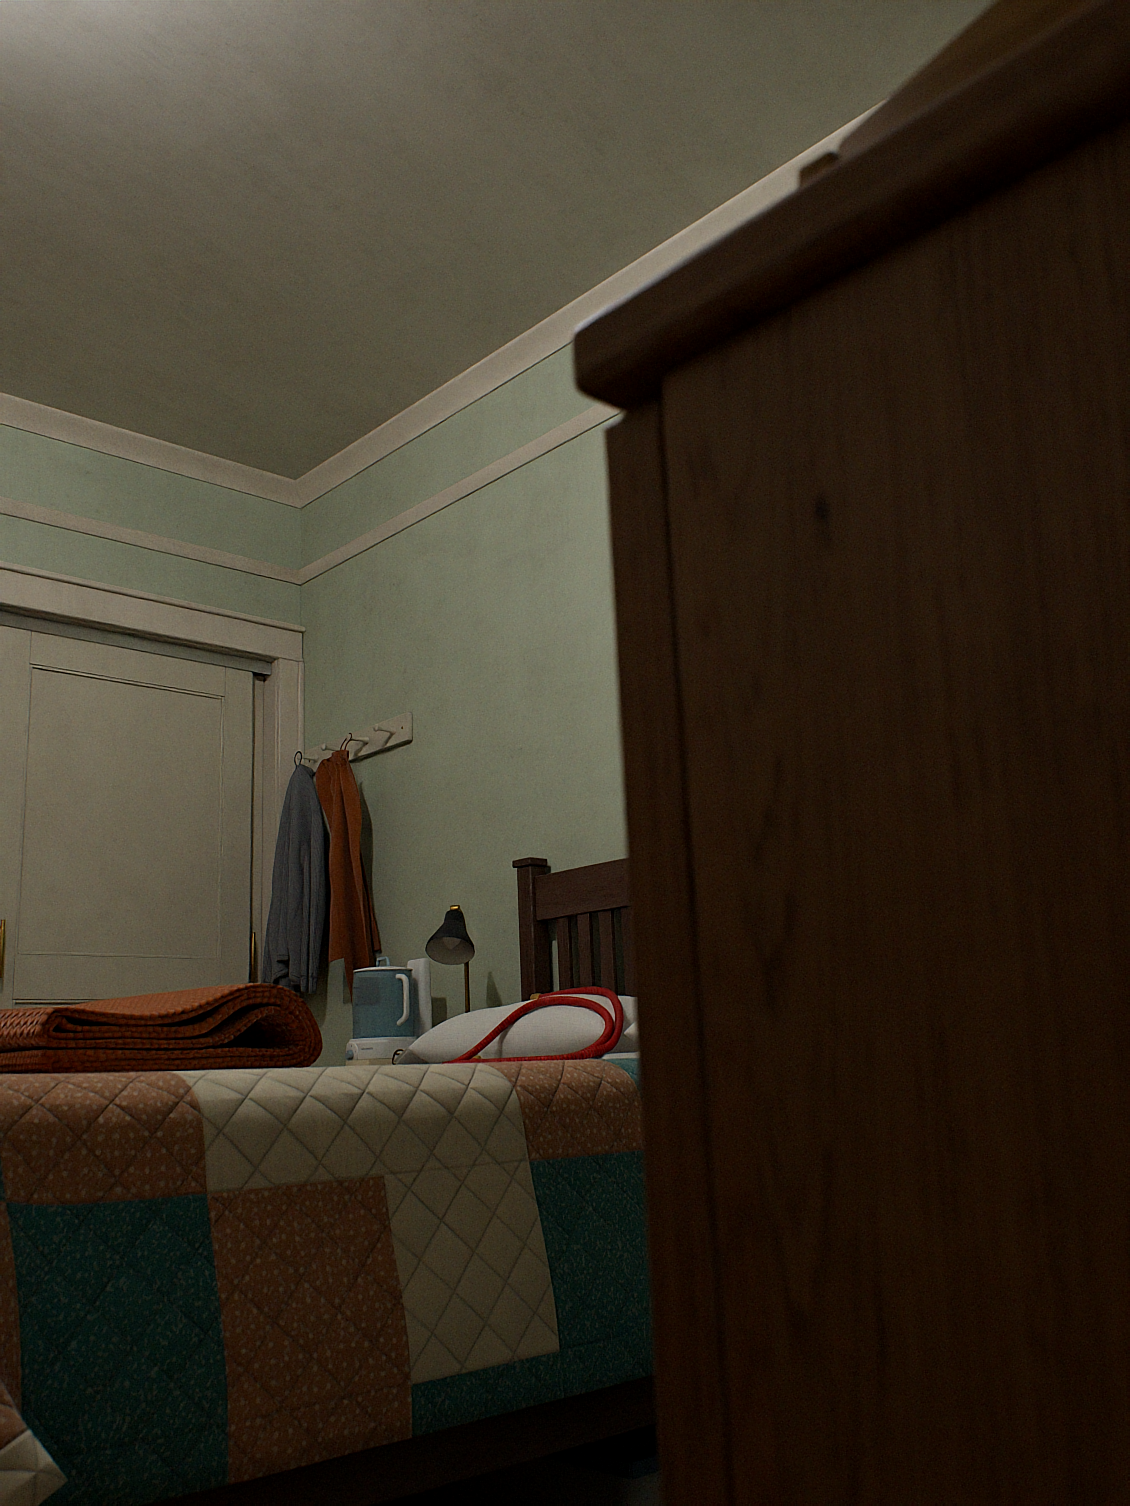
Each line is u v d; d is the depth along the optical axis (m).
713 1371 0.248
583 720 3.648
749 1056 0.248
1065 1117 0.202
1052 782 0.211
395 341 3.981
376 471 4.580
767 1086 0.244
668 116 3.092
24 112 2.992
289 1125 1.291
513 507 3.994
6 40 2.786
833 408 0.252
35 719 4.147
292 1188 1.268
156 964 4.242
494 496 4.070
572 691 3.696
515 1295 1.379
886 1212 0.223
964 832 0.221
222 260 3.556
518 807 3.804
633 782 0.282
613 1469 1.554
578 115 3.076
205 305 3.757
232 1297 1.185
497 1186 1.420
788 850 0.247
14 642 4.140
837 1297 0.228
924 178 0.234
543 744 3.758
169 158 3.159
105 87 2.928
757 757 0.255
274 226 3.425
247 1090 1.291
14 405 4.208
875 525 0.242
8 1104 1.131
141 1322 1.124
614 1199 1.523
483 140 3.144
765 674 0.257
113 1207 1.154
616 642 0.292
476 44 2.852
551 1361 1.383
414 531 4.364
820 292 0.258
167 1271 1.159
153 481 4.539
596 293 3.751
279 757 4.637
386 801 4.290
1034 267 0.224
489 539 4.062
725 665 0.264
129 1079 1.240
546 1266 1.419
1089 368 0.215
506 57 2.892
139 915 4.248
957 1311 0.211
